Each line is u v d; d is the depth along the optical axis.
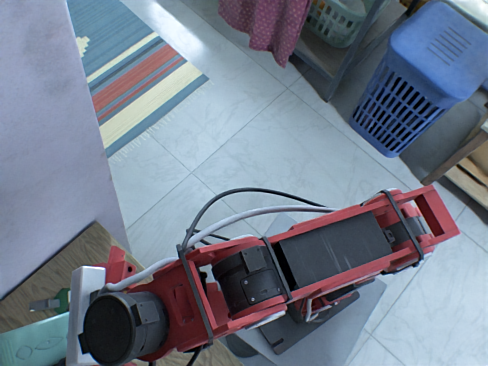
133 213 1.723
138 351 0.390
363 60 2.184
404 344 1.669
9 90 0.512
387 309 1.713
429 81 1.523
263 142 1.926
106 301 0.400
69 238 0.930
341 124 2.019
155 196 1.762
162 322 0.416
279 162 1.899
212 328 0.401
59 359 0.540
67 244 0.944
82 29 2.021
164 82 1.971
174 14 2.133
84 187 0.822
